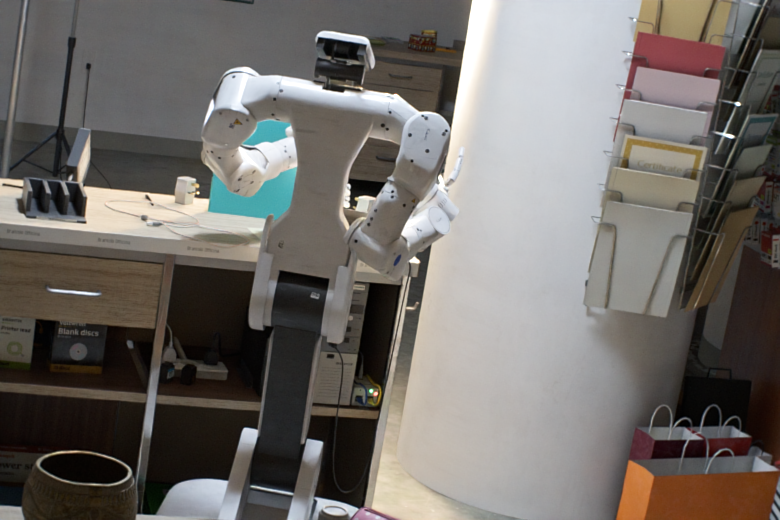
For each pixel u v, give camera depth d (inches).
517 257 206.96
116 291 166.12
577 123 201.61
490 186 208.41
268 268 152.79
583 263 204.90
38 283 163.99
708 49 194.52
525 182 205.22
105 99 403.59
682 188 198.42
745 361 233.39
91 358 172.56
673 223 199.47
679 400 231.89
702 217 210.34
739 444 211.65
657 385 213.35
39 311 164.73
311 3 409.74
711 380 227.60
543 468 210.84
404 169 150.26
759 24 200.79
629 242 200.78
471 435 213.08
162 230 168.07
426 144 150.20
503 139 206.56
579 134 201.81
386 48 393.30
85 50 399.12
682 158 197.82
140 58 403.09
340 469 190.08
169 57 404.74
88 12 397.21
